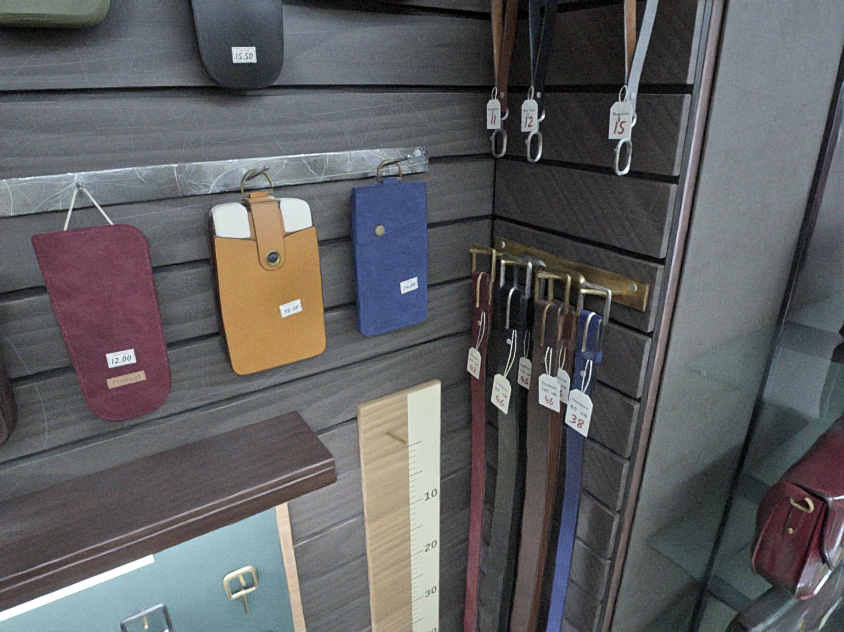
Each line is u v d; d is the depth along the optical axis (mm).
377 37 526
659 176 488
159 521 449
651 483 632
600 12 489
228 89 475
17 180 399
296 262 502
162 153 455
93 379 448
